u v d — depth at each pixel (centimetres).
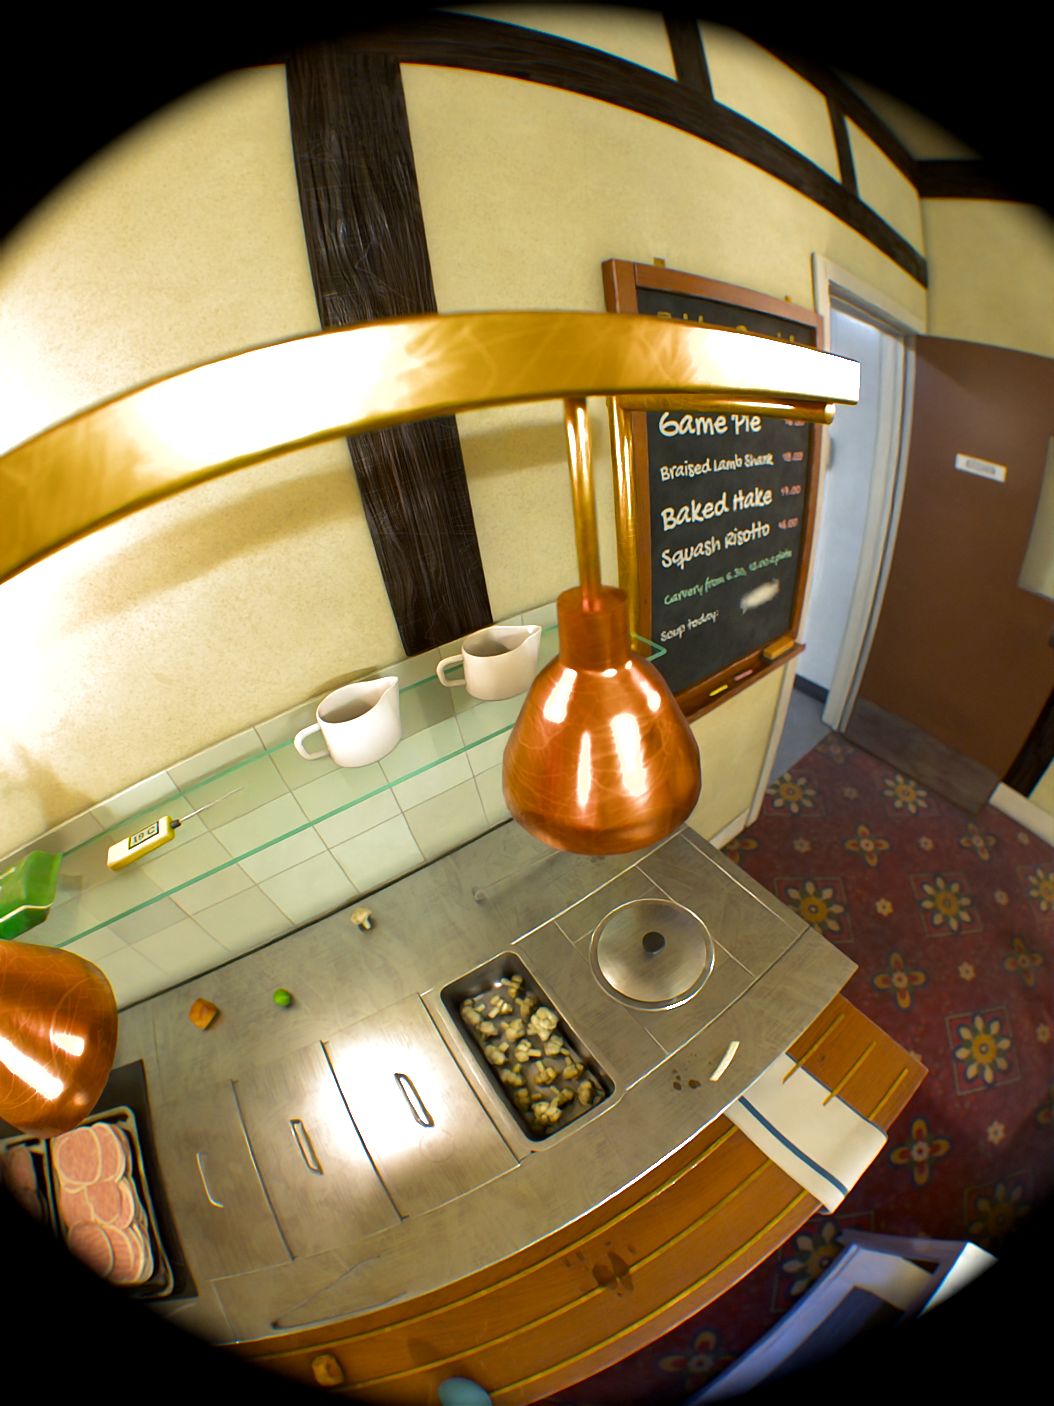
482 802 92.2
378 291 40.8
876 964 130.2
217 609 50.7
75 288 21.6
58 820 46.3
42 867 38.1
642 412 67.2
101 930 55.1
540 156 38.0
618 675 31.8
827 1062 54.5
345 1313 25.3
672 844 87.4
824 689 246.4
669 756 33.2
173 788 55.6
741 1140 48.2
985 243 67.1
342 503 53.8
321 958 74.0
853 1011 60.1
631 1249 37.4
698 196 50.9
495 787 92.2
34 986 18.1
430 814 86.0
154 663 48.4
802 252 67.4
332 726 50.3
